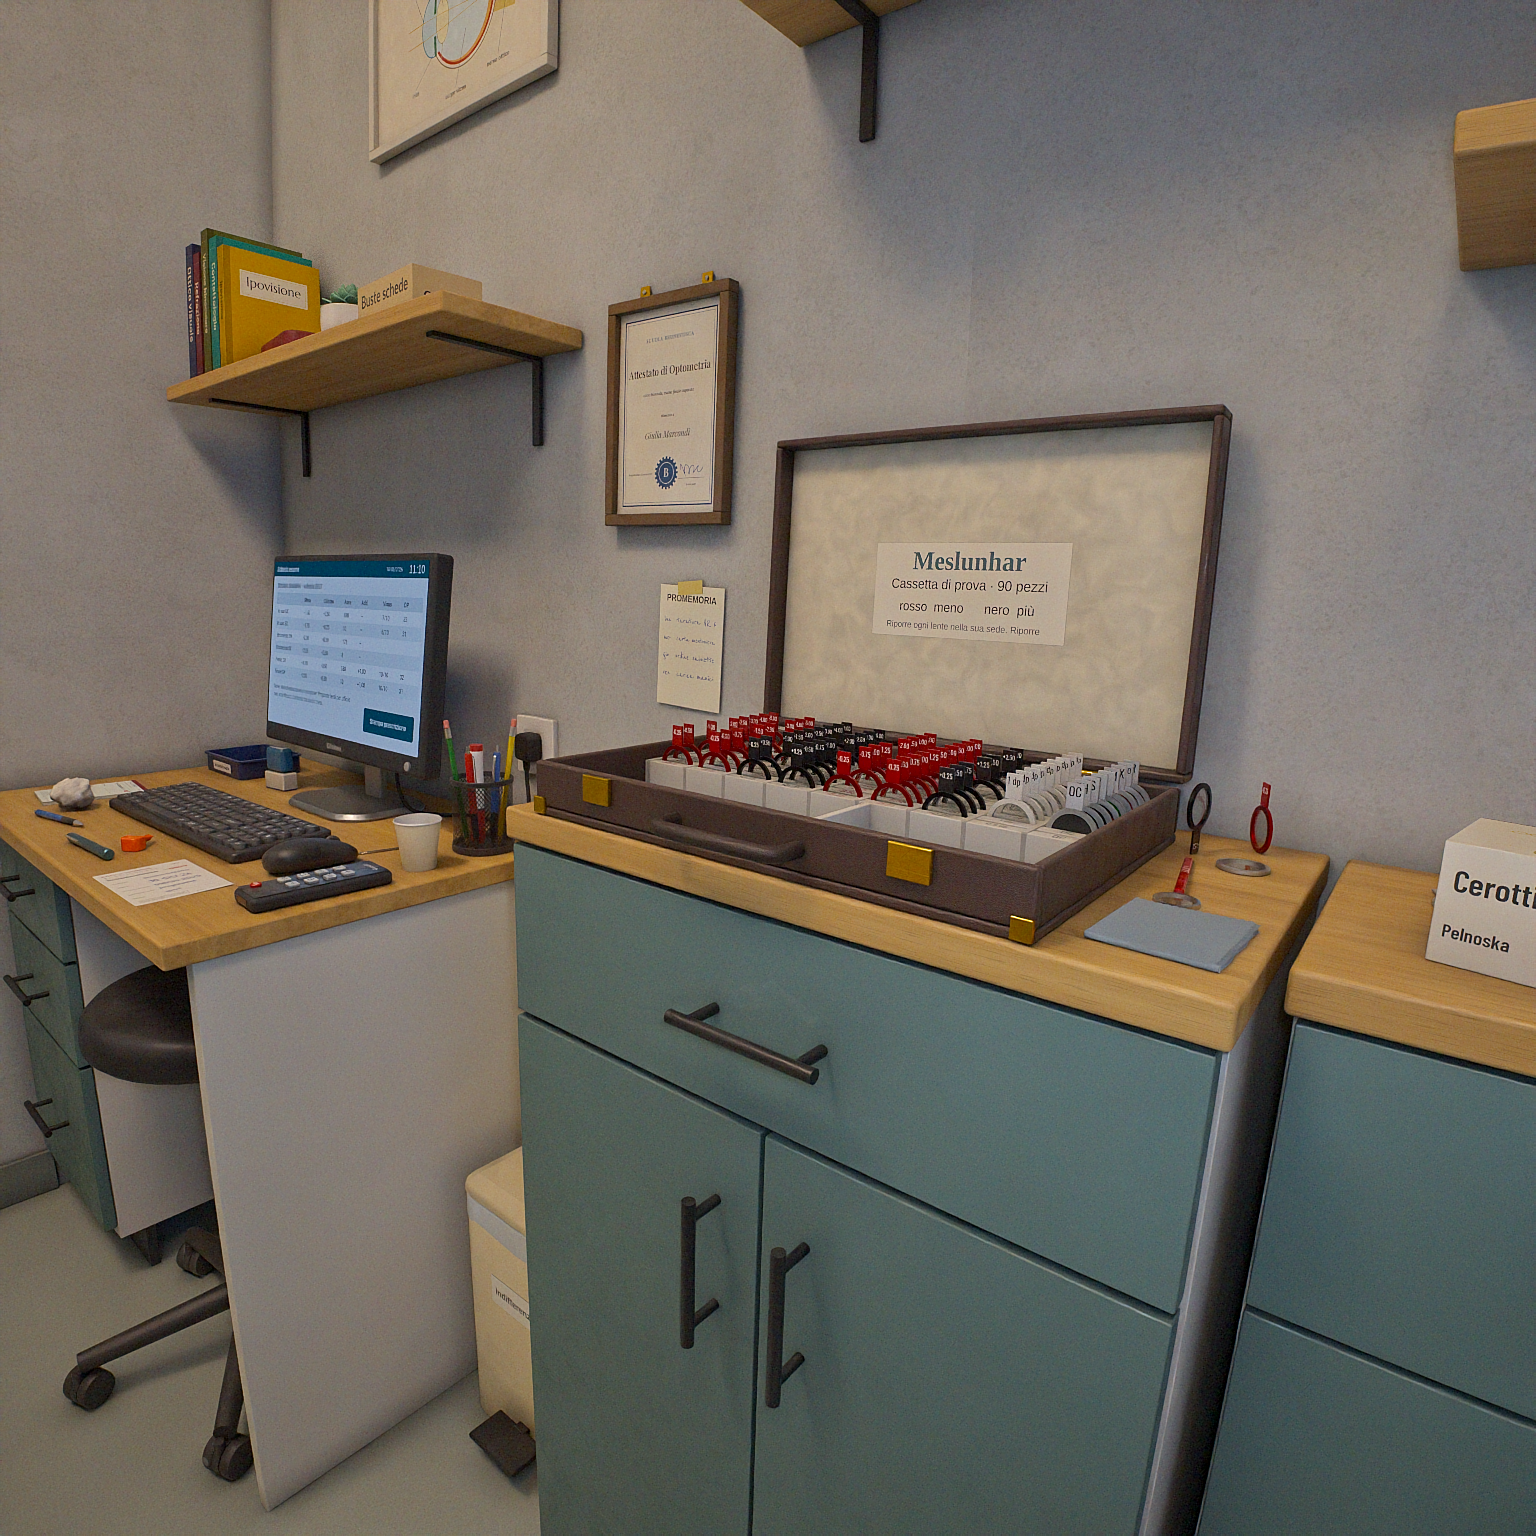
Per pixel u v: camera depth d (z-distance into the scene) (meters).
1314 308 0.677
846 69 0.893
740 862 0.636
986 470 0.837
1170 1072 0.467
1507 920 0.468
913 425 0.900
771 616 0.979
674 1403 0.760
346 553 1.612
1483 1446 0.451
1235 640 0.745
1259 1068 0.576
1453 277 0.620
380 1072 1.078
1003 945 0.516
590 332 1.163
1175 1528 0.655
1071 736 0.811
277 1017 0.969
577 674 1.260
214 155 1.553
